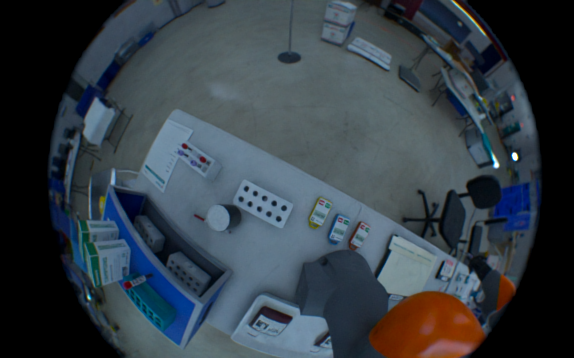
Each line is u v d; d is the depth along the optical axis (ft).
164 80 4.565
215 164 1.389
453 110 5.422
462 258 3.763
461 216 2.466
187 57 4.880
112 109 2.852
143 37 5.084
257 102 4.390
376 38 5.968
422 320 0.245
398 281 1.328
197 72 4.629
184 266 1.139
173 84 4.502
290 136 4.230
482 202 1.781
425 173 4.331
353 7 3.096
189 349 2.416
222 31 5.381
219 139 1.592
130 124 4.079
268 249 1.424
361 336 0.496
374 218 1.529
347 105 4.551
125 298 2.390
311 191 1.546
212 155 1.556
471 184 1.973
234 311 1.249
